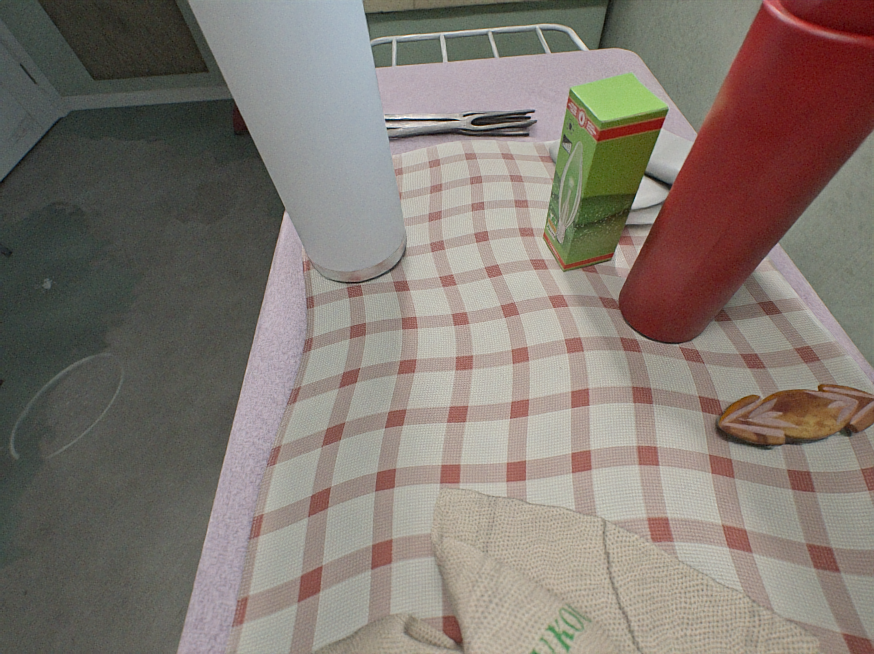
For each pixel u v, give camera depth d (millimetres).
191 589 956
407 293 288
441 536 190
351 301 287
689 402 233
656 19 543
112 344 1367
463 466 219
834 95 136
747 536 194
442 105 433
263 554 199
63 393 1270
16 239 1694
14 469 1139
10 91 1992
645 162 232
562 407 235
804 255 342
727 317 264
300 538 202
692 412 230
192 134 2096
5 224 1753
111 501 1078
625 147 220
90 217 1754
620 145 218
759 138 156
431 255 307
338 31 181
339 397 245
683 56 490
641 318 250
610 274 290
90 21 1977
